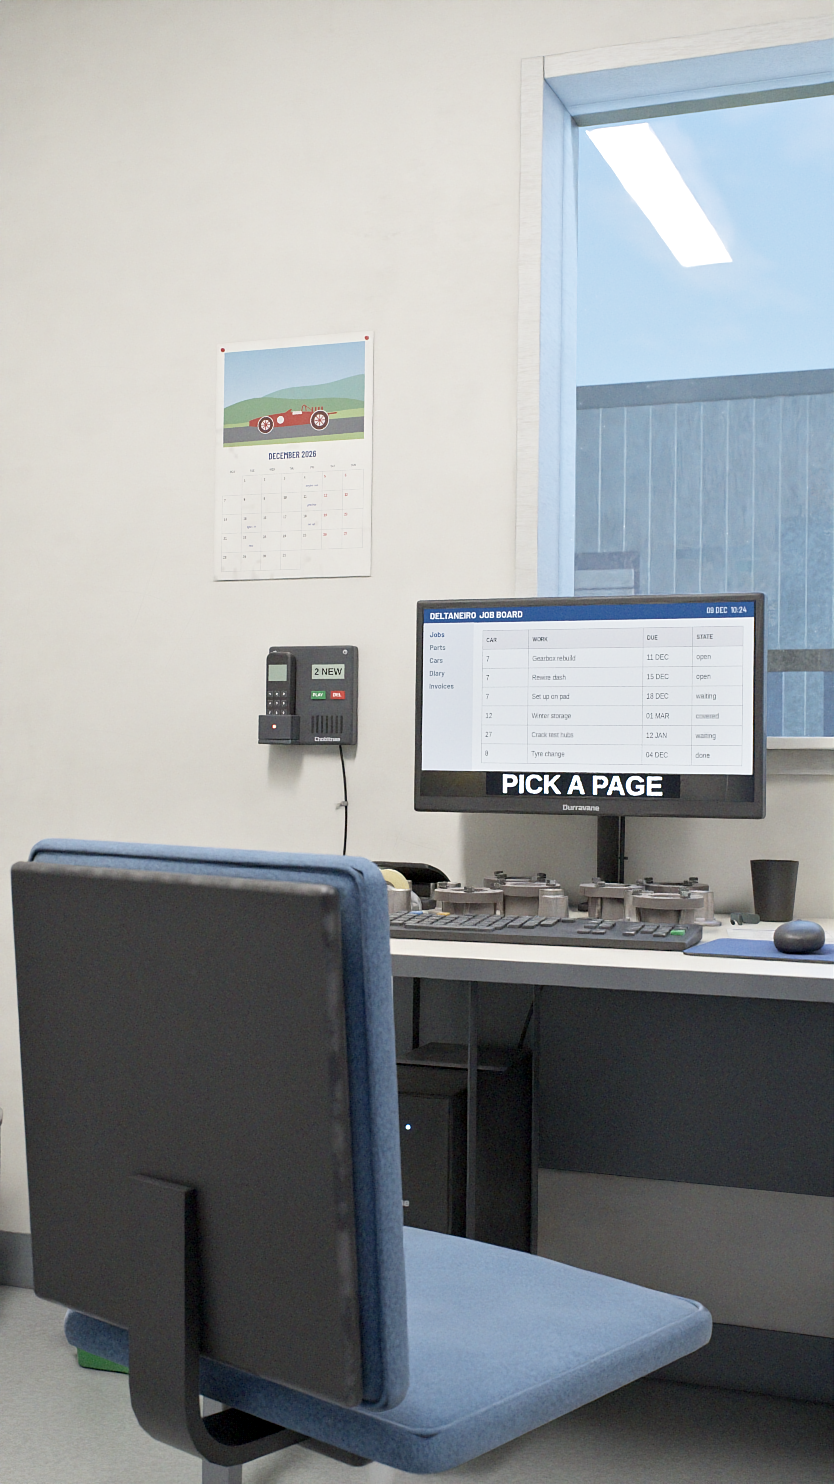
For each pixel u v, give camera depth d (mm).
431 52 2834
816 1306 2565
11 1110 3084
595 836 2704
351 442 2867
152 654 3000
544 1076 2653
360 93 2879
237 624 2941
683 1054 2576
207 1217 1351
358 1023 1265
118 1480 2247
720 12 2661
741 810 2418
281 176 2929
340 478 2873
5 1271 3074
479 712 2561
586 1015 2631
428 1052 2544
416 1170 2220
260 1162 1305
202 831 2957
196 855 1376
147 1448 2353
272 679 2852
